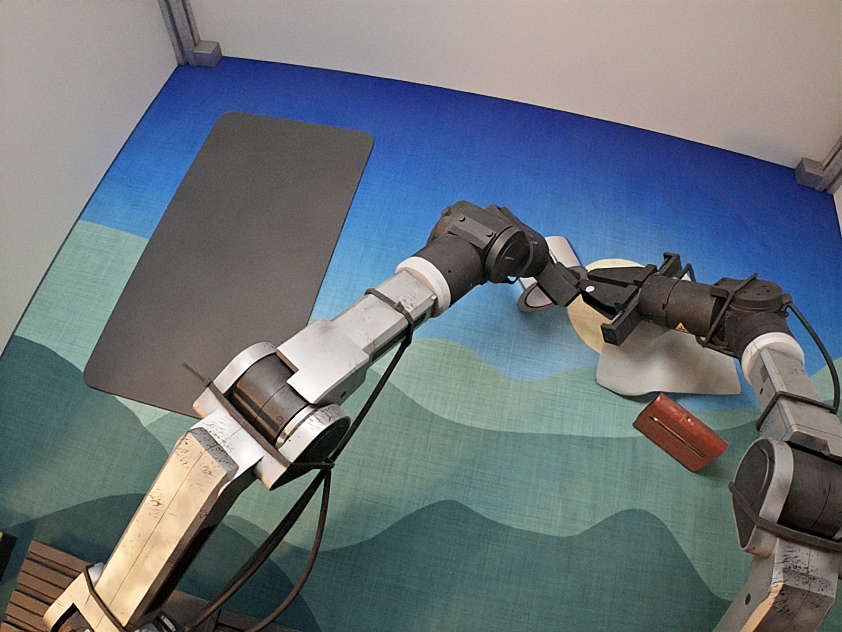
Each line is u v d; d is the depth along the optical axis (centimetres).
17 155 73.6
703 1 78.3
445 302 52.1
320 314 82.9
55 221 85.1
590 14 85.8
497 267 56.3
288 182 93.5
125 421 74.6
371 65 104.7
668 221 92.3
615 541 68.8
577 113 103.3
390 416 76.1
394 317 49.2
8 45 66.2
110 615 43.7
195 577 65.8
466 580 66.6
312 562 48.2
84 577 46.5
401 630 63.8
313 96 103.9
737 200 95.1
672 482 72.3
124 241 88.2
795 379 45.2
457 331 82.1
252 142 97.7
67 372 77.6
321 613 64.5
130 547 43.3
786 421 39.7
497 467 73.2
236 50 107.7
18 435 73.0
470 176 95.4
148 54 97.9
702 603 65.0
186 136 98.9
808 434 37.8
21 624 58.7
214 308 82.5
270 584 65.8
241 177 93.9
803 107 88.1
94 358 78.3
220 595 48.0
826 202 96.0
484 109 103.1
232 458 41.8
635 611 64.8
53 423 74.0
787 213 94.3
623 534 69.2
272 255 86.9
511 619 64.5
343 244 88.6
